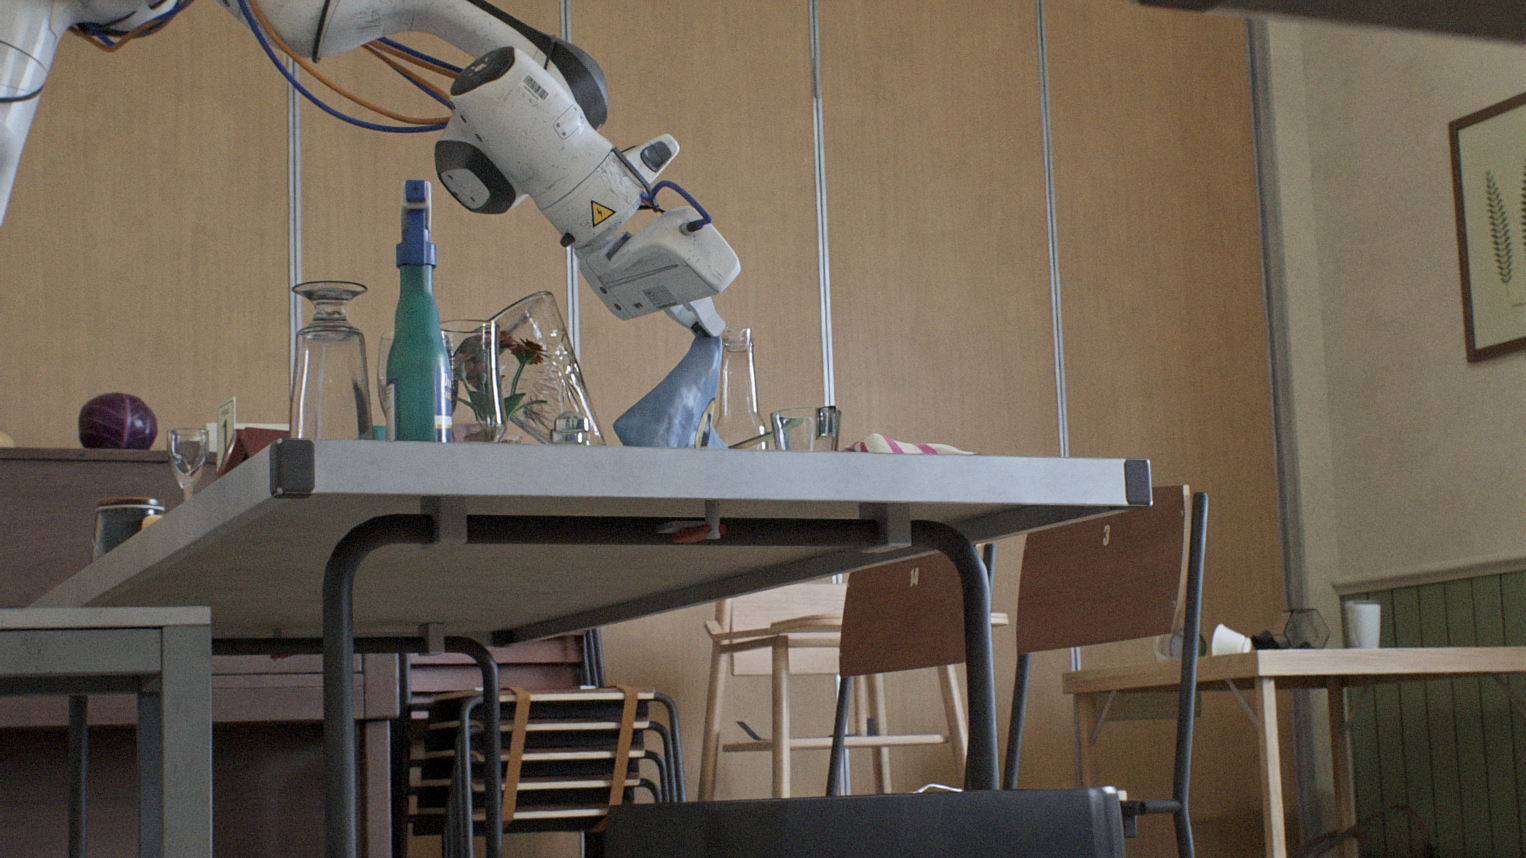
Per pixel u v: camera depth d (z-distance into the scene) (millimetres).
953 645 3475
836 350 5712
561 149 2105
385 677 4488
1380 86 6036
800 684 5547
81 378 4999
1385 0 754
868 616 3739
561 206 2122
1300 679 5683
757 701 5498
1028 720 5771
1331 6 745
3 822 4418
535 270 5437
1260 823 5989
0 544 4489
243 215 5188
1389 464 5966
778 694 4731
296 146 5255
